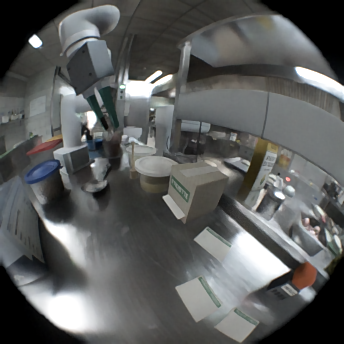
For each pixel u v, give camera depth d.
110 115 0.177
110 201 0.220
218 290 0.080
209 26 0.117
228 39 0.150
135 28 0.637
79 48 0.055
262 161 0.317
